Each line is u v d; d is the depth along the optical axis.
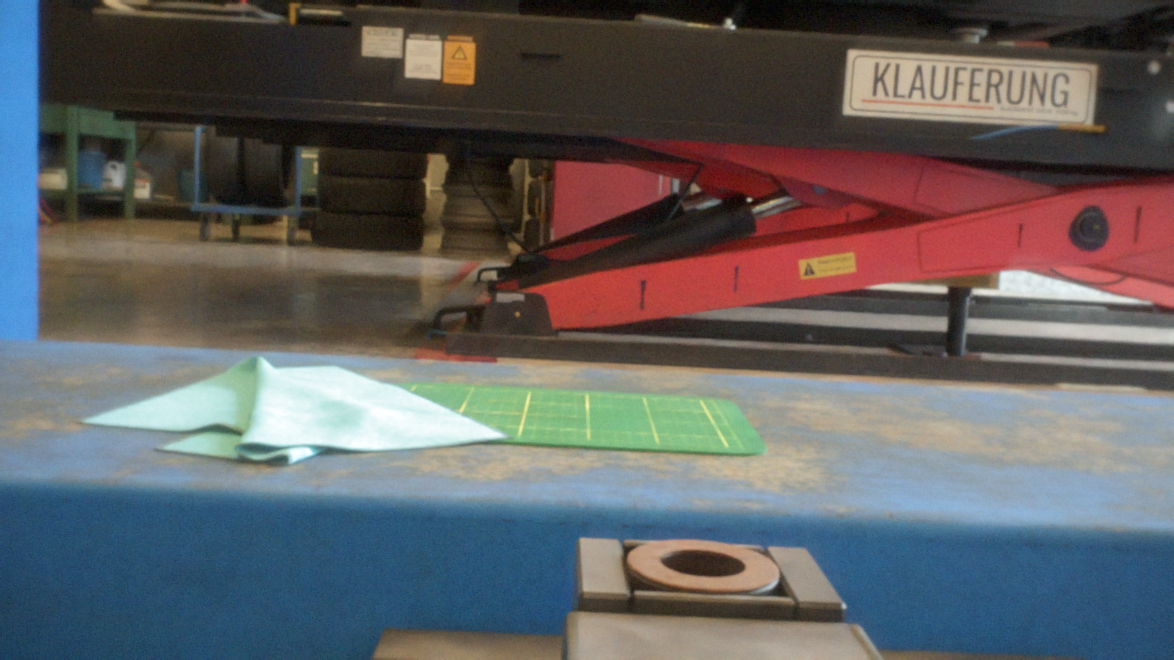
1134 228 2.639
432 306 3.579
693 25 2.562
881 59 2.488
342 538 0.652
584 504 0.658
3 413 0.802
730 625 0.458
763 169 2.664
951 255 2.635
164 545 0.650
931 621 0.668
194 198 6.237
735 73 2.487
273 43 2.453
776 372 2.588
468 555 0.655
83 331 2.621
